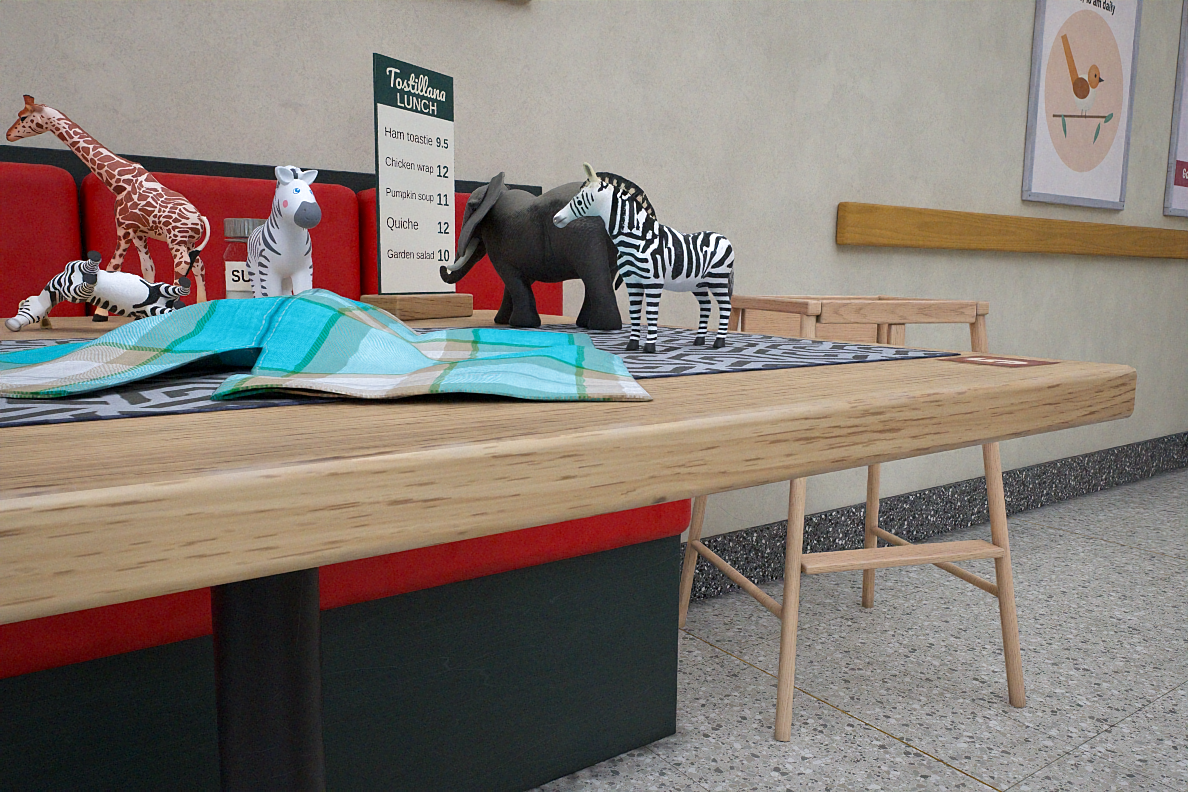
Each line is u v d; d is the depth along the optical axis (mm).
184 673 1032
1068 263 2992
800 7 2122
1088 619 2046
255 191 1339
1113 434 3331
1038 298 2906
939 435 358
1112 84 3000
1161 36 3186
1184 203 3426
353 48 1516
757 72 2065
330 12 1486
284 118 1463
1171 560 2481
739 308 1803
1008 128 2691
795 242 2206
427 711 1227
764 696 1655
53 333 583
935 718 1580
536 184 1756
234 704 535
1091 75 2914
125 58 1321
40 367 341
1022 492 2956
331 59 1496
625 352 484
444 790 1258
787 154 2154
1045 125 2787
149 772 1022
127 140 1335
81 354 346
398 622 1185
